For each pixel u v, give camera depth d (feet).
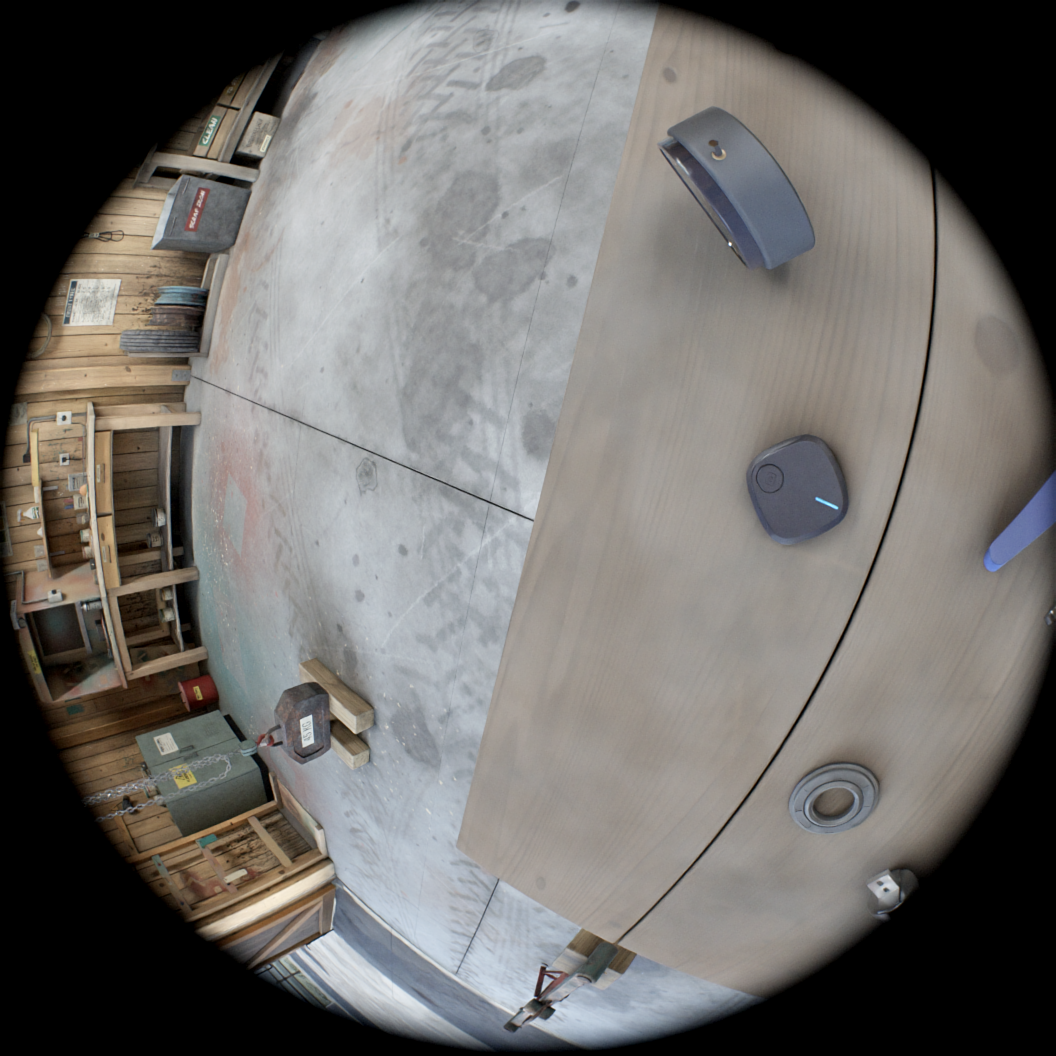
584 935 3.261
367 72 4.663
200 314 7.517
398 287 4.515
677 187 0.546
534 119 3.365
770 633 0.570
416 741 5.252
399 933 7.308
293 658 6.795
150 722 9.862
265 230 6.350
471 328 4.047
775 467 0.521
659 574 0.650
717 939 0.630
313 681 5.855
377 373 4.802
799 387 0.513
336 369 5.224
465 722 4.710
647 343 0.616
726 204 0.357
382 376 4.761
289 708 5.161
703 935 0.647
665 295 0.590
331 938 11.444
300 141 5.735
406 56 4.178
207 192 5.995
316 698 5.467
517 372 3.842
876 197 0.390
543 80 3.220
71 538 7.340
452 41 3.717
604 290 0.638
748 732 0.594
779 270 0.498
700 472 0.602
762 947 0.572
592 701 0.734
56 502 6.771
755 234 0.370
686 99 0.497
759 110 0.442
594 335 0.657
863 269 0.432
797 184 0.450
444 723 4.901
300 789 7.999
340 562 5.562
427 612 4.777
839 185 0.416
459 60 3.708
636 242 0.598
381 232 4.607
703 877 0.645
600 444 0.676
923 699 0.443
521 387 3.839
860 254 0.429
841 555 0.508
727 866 0.619
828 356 0.485
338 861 7.924
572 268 3.438
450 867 5.449
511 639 0.808
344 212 4.991
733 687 0.604
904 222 0.378
